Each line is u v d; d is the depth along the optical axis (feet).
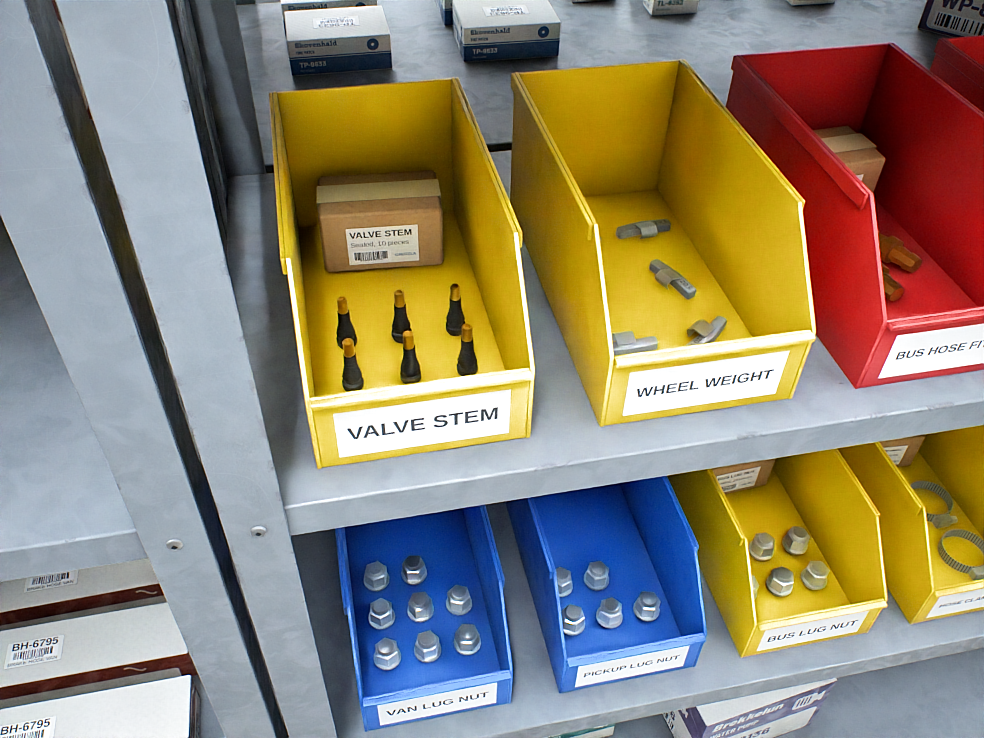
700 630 2.765
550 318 2.215
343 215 2.199
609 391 1.878
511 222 1.798
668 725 3.992
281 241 1.739
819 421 1.972
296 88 3.096
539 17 3.249
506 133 2.888
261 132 2.869
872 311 1.941
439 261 2.330
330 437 1.795
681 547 2.834
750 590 2.762
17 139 1.151
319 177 2.372
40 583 2.900
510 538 3.236
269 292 2.273
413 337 1.938
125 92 1.139
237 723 2.312
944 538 3.249
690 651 2.798
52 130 1.153
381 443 1.837
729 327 2.180
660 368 1.860
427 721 2.737
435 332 2.150
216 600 1.926
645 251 2.405
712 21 3.573
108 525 1.740
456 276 2.312
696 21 3.570
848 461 3.246
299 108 2.229
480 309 2.216
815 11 3.663
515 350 1.908
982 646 3.038
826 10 3.672
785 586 3.012
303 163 2.335
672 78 2.390
